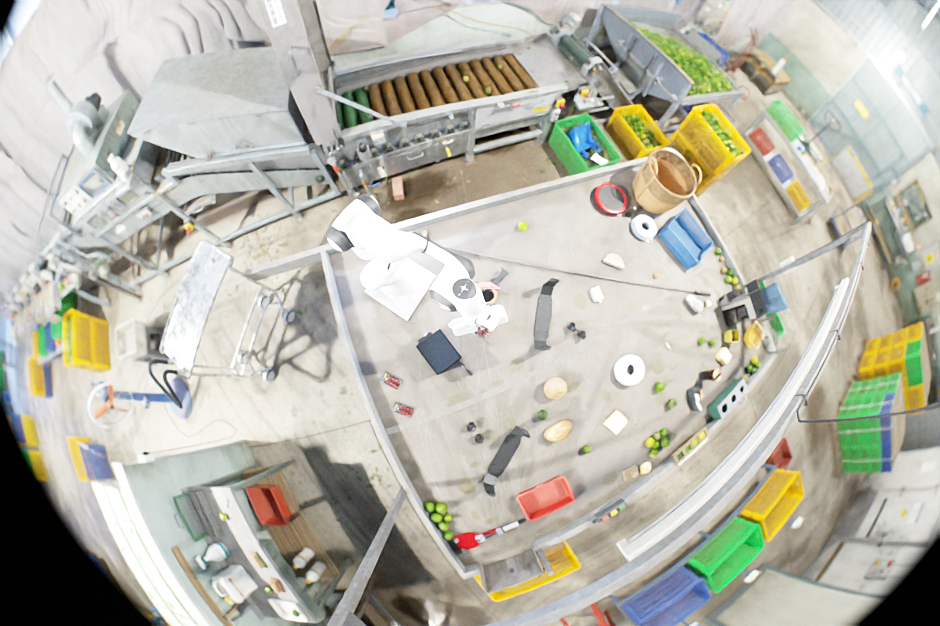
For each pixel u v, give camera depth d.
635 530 1.453
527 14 3.180
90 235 0.792
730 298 1.635
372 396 1.245
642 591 0.939
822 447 1.684
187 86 1.097
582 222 1.840
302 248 2.200
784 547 1.021
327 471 1.458
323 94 1.437
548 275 1.659
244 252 2.077
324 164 2.020
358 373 1.234
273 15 0.900
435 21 2.808
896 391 1.071
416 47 3.008
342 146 1.747
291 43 1.075
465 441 1.212
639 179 1.856
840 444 1.555
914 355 1.103
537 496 1.102
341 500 1.365
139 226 1.205
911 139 2.228
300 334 1.897
